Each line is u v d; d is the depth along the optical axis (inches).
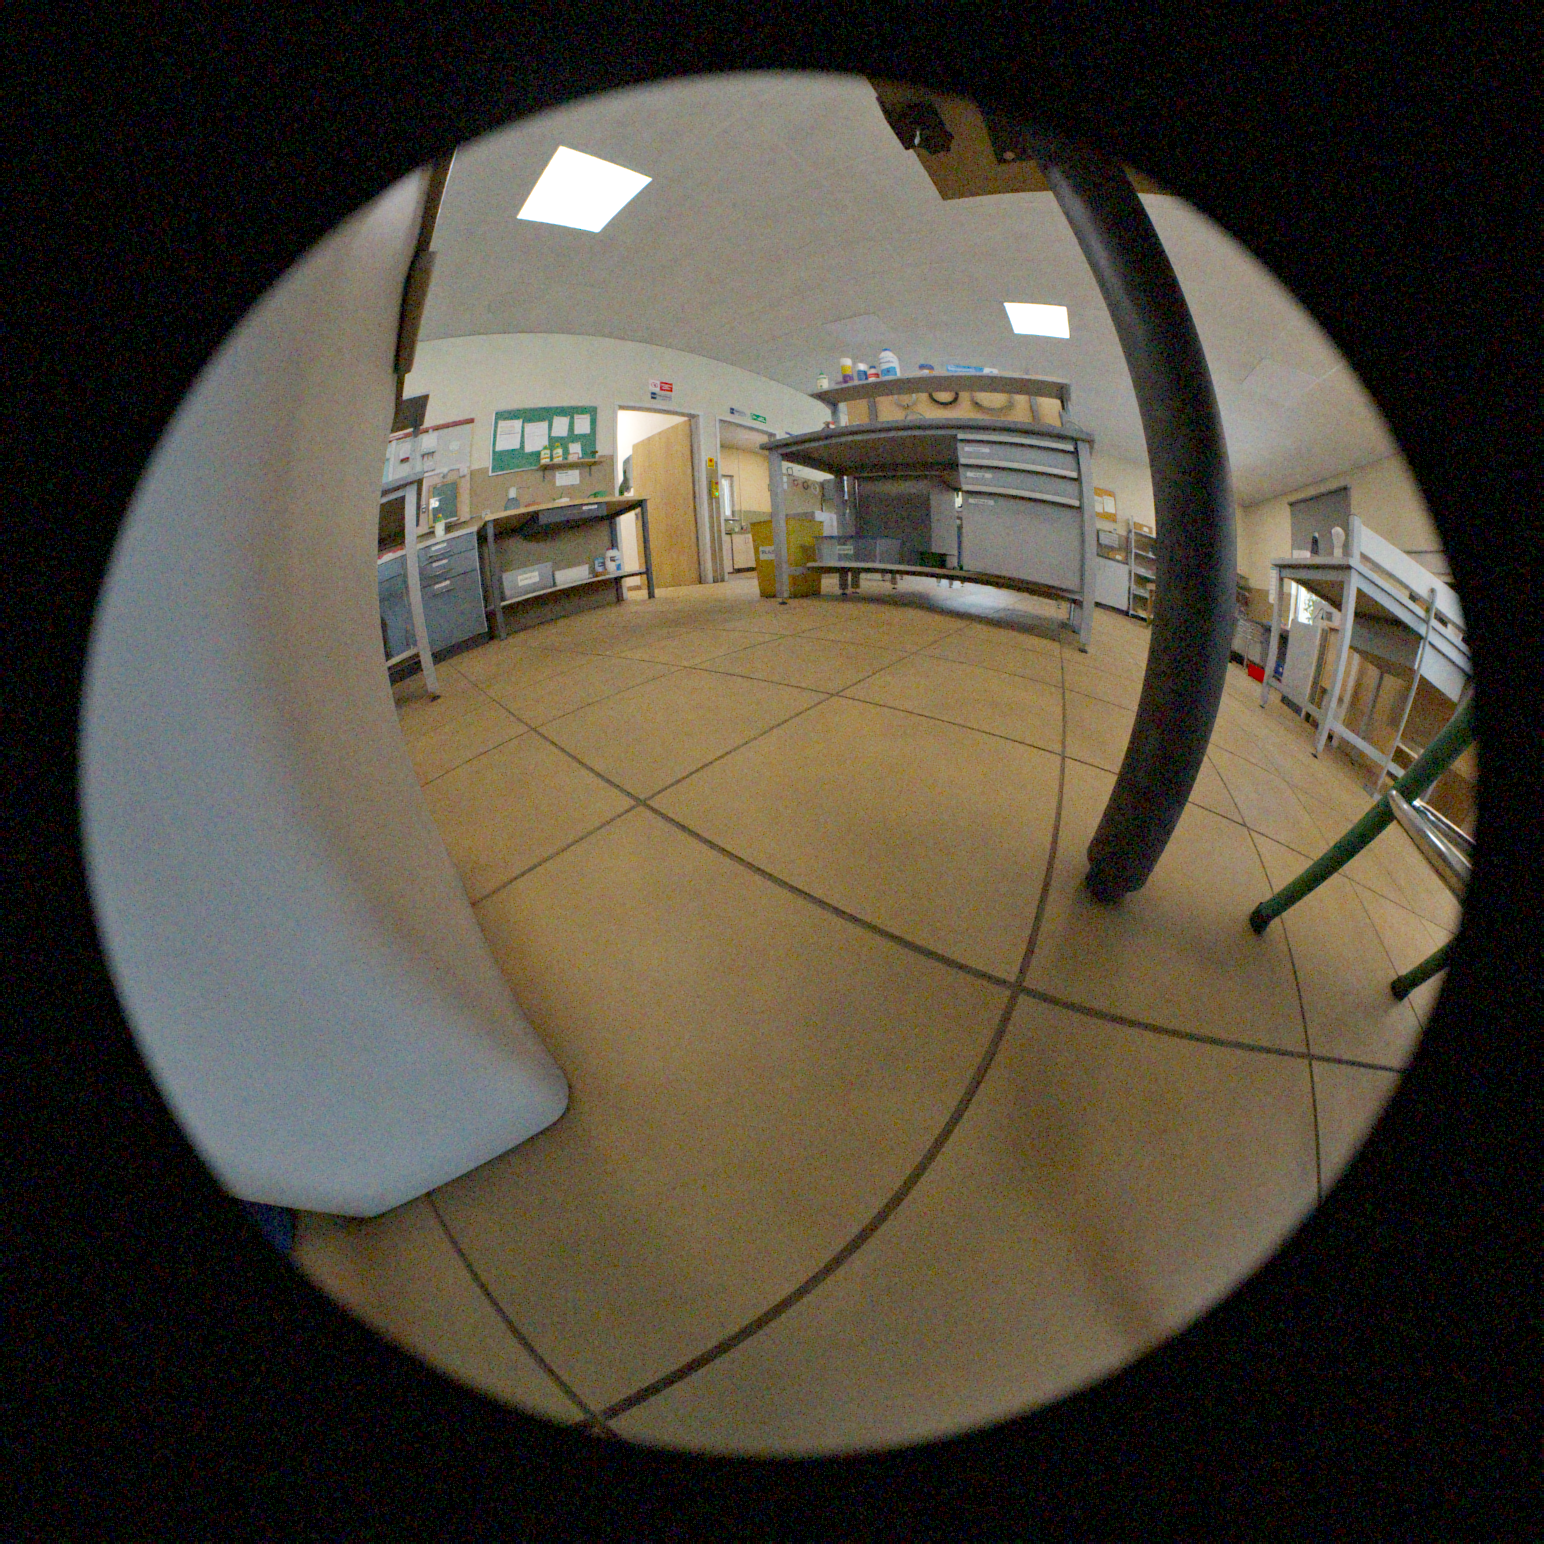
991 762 14.91
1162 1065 2.98
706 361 96.36
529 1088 3.53
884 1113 4.61
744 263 32.35
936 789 13.50
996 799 12.65
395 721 6.63
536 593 82.37
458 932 4.86
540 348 47.95
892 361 38.09
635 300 43.02
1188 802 10.62
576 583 90.66
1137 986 5.15
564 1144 3.61
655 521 146.96
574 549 101.05
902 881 9.85
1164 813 5.67
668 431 119.33
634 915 9.19
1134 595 156.58
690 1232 2.39
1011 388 31.48
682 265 29.74
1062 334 33.49
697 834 12.14
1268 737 15.53
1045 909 8.16
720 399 112.71
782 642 35.41
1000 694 22.12
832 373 116.21
